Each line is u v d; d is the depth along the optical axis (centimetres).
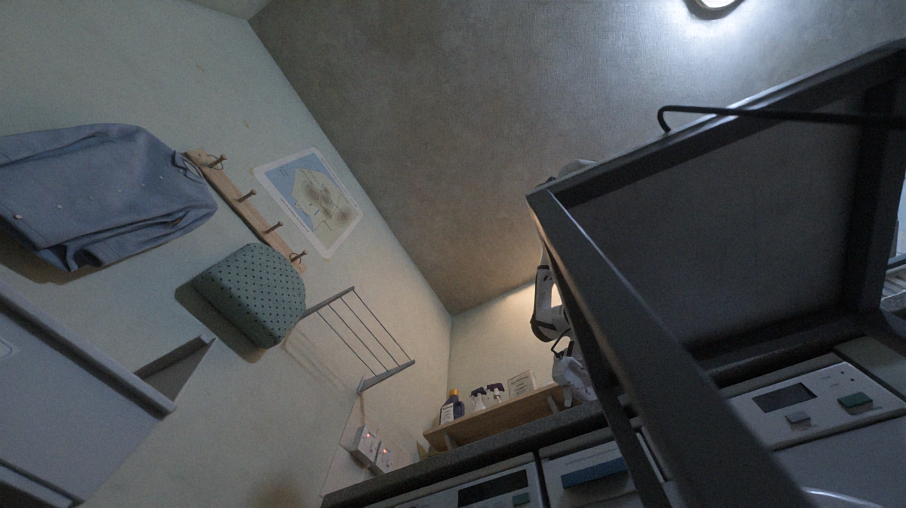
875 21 166.1
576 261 24.0
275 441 85.6
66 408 29.1
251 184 118.1
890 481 44.0
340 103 182.1
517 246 223.5
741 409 58.6
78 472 28.1
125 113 87.0
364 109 183.6
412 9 162.7
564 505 60.3
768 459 10.3
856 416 50.5
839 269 46.0
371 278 166.6
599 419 70.1
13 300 28.5
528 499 63.9
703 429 11.7
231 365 83.8
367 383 123.8
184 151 98.5
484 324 222.8
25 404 27.2
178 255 83.6
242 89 137.2
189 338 77.6
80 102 78.2
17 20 73.6
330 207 159.9
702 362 50.4
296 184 142.7
